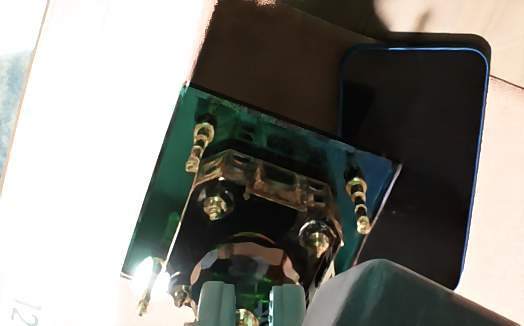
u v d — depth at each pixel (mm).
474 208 378
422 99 340
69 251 394
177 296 285
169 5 329
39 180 373
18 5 395
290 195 282
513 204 377
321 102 350
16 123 358
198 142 283
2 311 415
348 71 333
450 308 73
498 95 347
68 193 376
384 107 342
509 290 404
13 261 398
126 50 339
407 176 359
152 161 366
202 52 339
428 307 73
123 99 351
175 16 331
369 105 341
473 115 345
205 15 330
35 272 401
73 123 357
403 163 356
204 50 338
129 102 352
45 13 331
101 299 409
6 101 1153
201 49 338
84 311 414
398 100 340
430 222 373
